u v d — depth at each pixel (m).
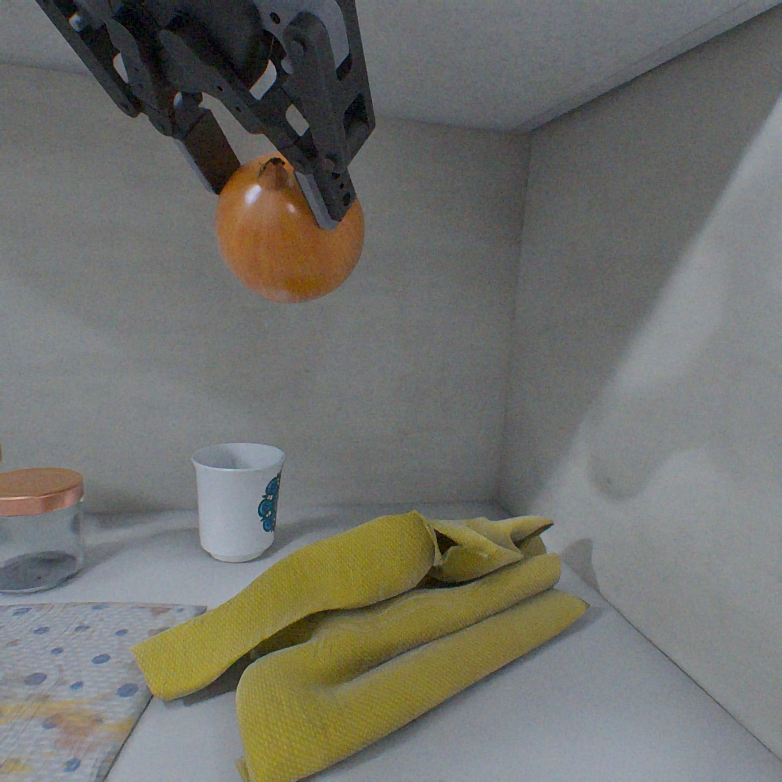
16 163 0.537
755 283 0.362
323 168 0.237
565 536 0.569
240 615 0.375
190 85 0.226
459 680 0.365
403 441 0.682
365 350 0.651
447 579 0.436
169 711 0.341
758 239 0.360
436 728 0.342
